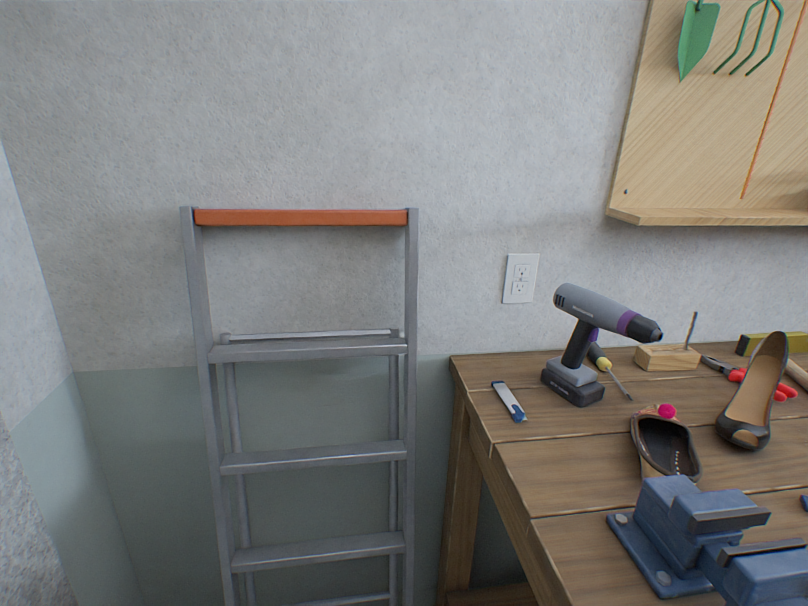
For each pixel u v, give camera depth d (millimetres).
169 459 988
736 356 1028
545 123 827
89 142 722
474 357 982
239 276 850
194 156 755
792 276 1063
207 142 750
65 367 850
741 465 688
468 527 1088
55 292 807
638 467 676
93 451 936
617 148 868
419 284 916
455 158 826
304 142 774
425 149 811
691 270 1010
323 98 751
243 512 953
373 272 890
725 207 944
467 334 982
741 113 866
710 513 455
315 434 1024
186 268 763
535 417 784
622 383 901
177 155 750
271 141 765
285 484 1069
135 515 1035
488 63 770
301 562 946
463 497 1044
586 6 759
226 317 878
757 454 713
